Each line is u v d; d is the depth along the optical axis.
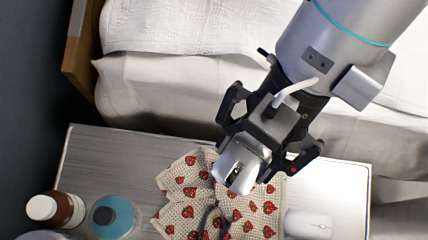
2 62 0.811
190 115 1.007
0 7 0.784
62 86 1.097
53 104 1.058
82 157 0.930
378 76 0.435
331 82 0.447
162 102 0.949
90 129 0.945
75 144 0.937
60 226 0.794
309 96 0.474
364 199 0.914
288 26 0.465
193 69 0.875
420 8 0.402
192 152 0.931
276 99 0.411
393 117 0.972
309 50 0.436
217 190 0.866
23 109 0.913
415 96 0.991
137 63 0.849
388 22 0.402
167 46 0.847
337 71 0.437
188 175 0.913
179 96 0.917
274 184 0.916
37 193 1.042
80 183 0.916
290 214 0.882
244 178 0.594
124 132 0.941
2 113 0.835
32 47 0.916
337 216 0.905
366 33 0.409
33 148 0.985
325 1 0.415
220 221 0.894
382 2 0.389
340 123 0.998
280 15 0.874
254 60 0.917
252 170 0.592
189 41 0.877
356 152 1.107
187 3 0.853
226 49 0.877
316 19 0.424
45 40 0.971
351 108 0.953
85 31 0.879
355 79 0.429
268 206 0.904
